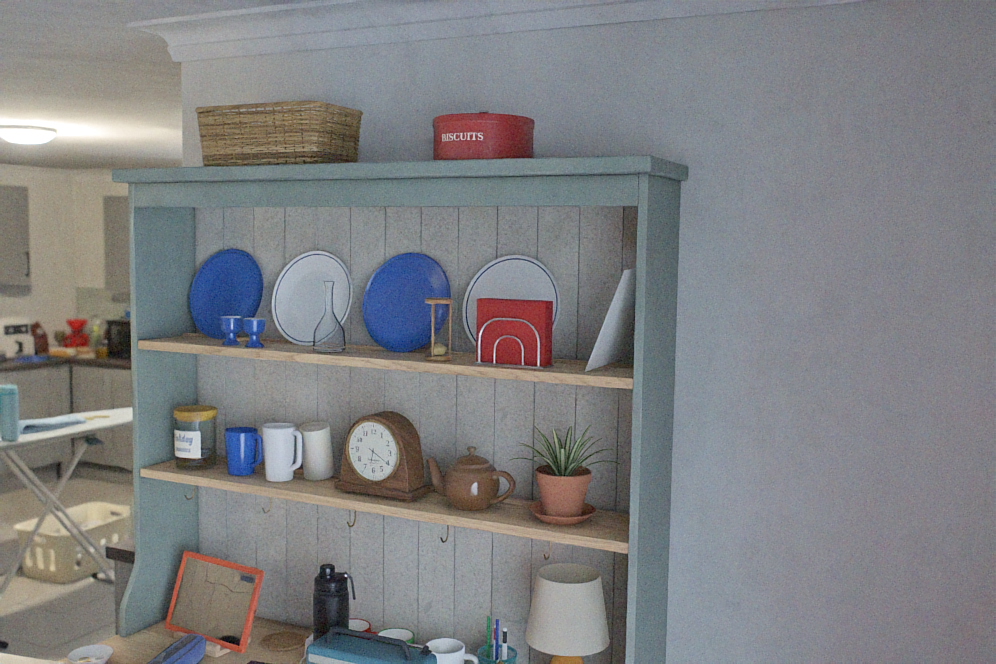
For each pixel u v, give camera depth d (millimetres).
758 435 1879
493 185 1832
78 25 2440
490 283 2052
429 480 2169
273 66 2315
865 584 1813
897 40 1721
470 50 2086
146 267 2277
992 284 1684
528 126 1881
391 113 2183
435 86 2129
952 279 1711
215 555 2462
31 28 2484
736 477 1904
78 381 7234
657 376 1813
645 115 1929
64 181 7828
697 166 1892
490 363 1900
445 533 2161
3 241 7032
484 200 1842
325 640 1916
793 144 1811
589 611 1835
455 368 1901
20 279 7162
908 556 1776
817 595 1853
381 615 2253
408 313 2128
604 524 1888
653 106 1921
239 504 2415
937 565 1756
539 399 2036
